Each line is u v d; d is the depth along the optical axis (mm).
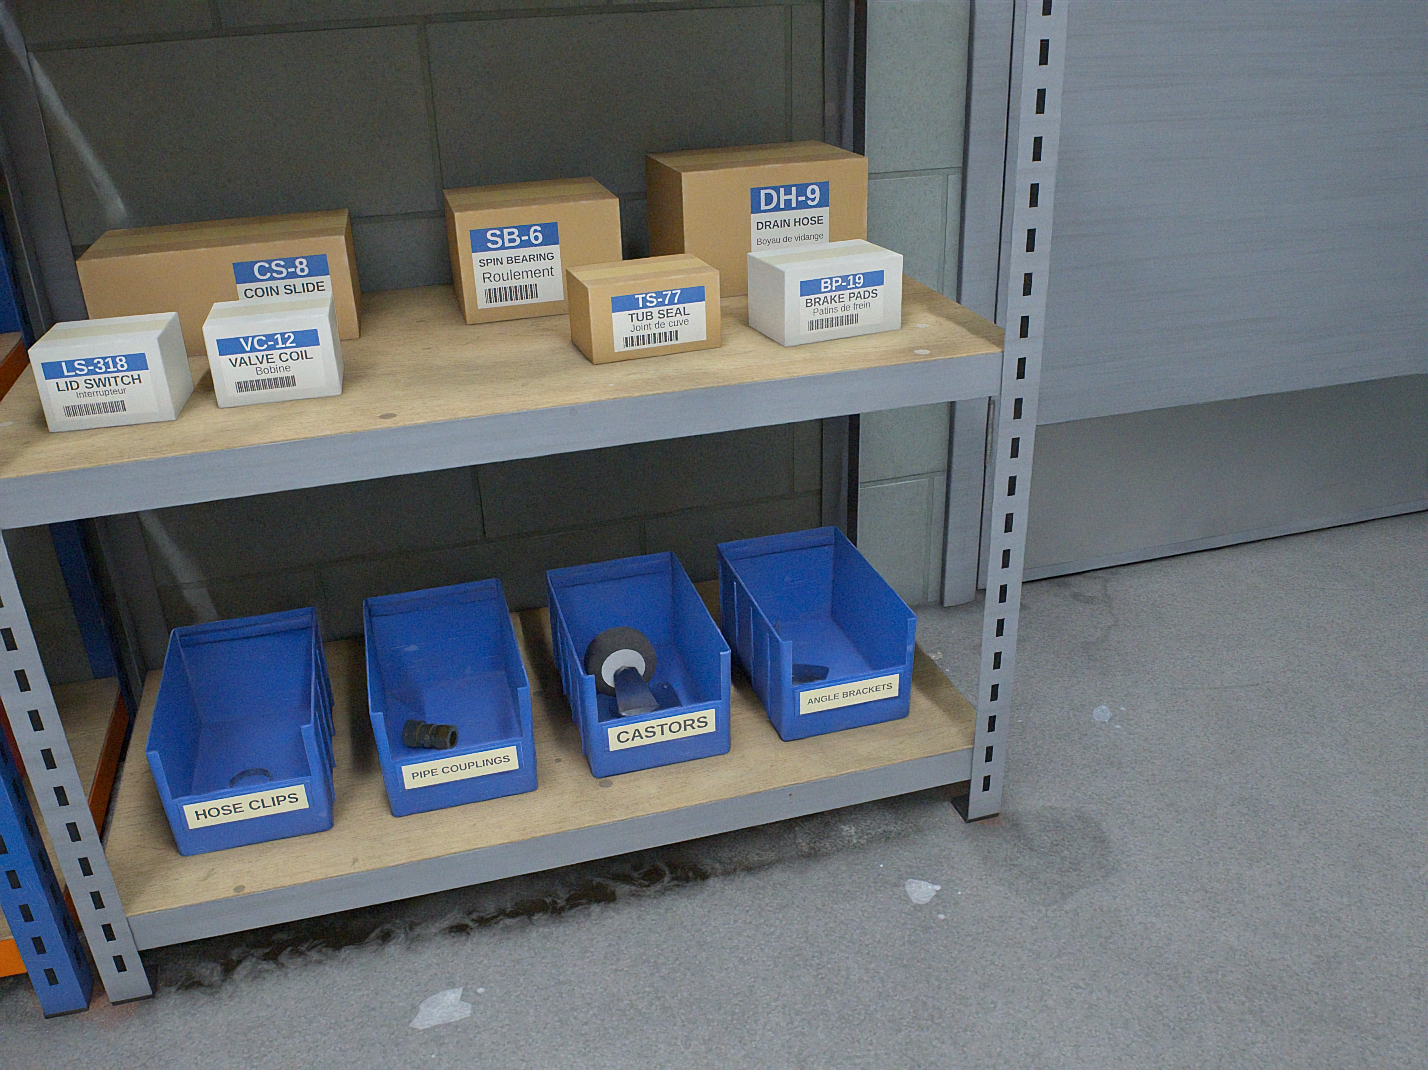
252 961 1143
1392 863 1210
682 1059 1030
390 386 1031
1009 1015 1059
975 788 1277
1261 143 1569
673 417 1008
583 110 1317
